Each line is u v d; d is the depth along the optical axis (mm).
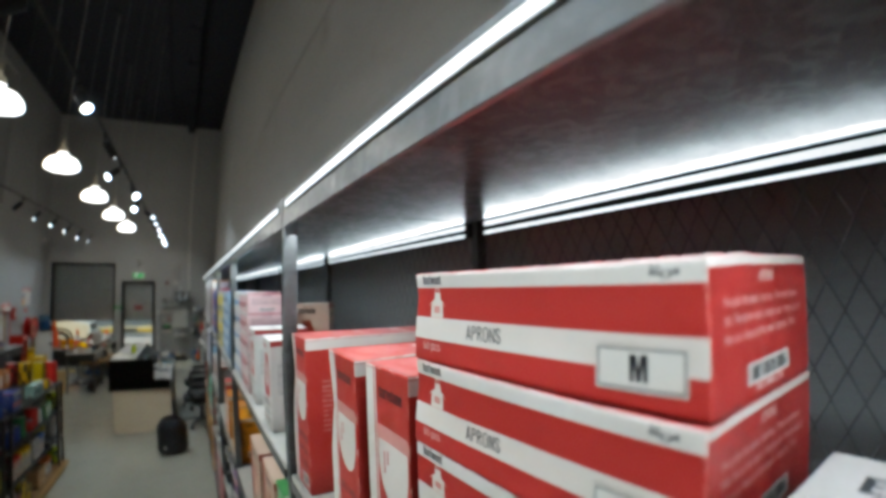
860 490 158
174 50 8309
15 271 8262
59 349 9846
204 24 7390
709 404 161
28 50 7539
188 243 12422
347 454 501
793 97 318
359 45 1914
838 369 442
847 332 437
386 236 1275
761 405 188
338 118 2113
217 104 11239
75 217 10756
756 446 185
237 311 1667
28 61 7927
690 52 261
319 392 683
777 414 201
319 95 2466
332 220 949
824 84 290
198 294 12449
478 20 1112
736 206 562
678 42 250
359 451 471
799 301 232
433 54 1314
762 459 189
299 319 1650
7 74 7400
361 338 731
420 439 351
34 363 4081
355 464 474
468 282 306
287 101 3332
